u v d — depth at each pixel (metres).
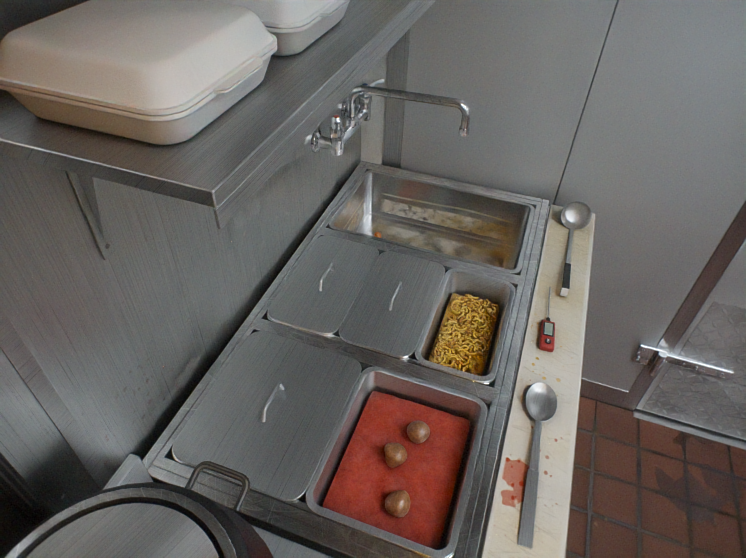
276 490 0.913
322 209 1.544
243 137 0.502
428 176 1.667
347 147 1.613
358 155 1.733
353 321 1.203
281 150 0.535
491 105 1.496
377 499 0.959
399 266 1.343
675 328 1.764
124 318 0.833
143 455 0.982
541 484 0.948
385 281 1.302
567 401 1.078
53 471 0.770
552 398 1.068
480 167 1.632
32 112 0.508
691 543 1.720
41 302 0.673
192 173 0.455
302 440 0.983
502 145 1.561
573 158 1.513
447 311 1.324
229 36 0.504
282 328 1.192
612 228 1.612
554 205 1.582
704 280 1.615
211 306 1.080
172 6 0.542
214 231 1.019
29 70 0.466
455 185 1.635
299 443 0.979
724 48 1.224
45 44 0.459
